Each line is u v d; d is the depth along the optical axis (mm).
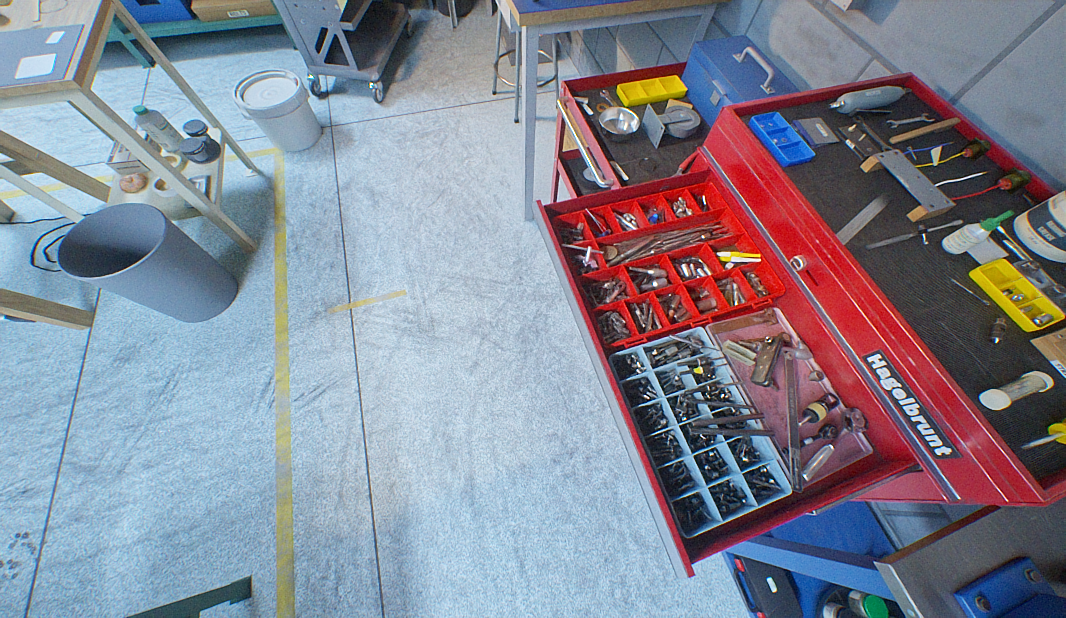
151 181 1513
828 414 592
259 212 1776
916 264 570
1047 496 408
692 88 1110
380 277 1652
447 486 1292
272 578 1150
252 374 1429
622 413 515
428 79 2304
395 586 1158
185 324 1504
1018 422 465
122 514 1203
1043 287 548
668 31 1508
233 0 2133
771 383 565
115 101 2064
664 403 558
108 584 1122
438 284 1652
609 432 1404
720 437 536
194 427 1332
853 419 566
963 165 681
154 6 2058
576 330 1588
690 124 1020
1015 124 685
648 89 1143
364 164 1953
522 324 1586
